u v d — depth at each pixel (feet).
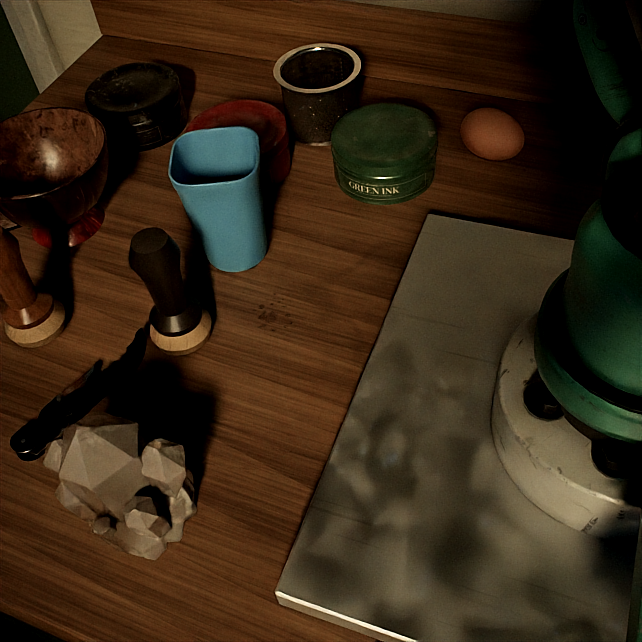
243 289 1.896
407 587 1.321
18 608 1.421
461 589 1.311
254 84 2.488
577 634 1.248
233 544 1.463
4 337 1.859
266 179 2.094
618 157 0.965
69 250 2.043
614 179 0.968
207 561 1.445
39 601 1.422
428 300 1.742
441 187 2.082
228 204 1.720
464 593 1.306
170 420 1.660
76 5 2.877
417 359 1.637
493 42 2.197
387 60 2.383
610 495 1.243
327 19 2.356
